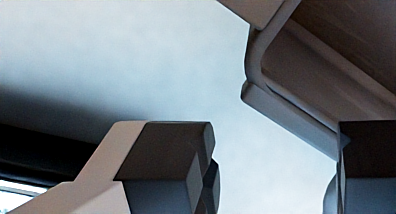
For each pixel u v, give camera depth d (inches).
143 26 5.77
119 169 2.35
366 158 2.45
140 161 2.41
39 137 5.94
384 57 6.17
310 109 3.28
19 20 5.58
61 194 2.16
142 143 2.55
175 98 6.18
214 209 2.97
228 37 5.95
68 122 6.14
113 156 2.44
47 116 6.07
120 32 5.77
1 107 5.96
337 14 5.88
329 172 6.89
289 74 3.89
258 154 6.64
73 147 5.98
